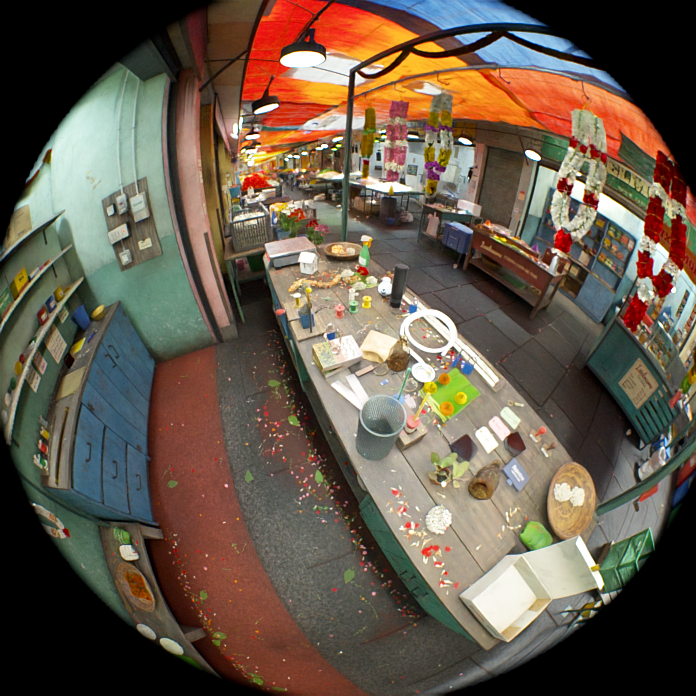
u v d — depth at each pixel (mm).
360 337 1053
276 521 959
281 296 1272
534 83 492
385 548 712
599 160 224
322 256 1707
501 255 2710
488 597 259
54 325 510
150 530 588
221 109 1707
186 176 956
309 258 1415
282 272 1492
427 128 755
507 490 540
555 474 500
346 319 1145
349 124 1239
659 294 191
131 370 1156
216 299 1672
